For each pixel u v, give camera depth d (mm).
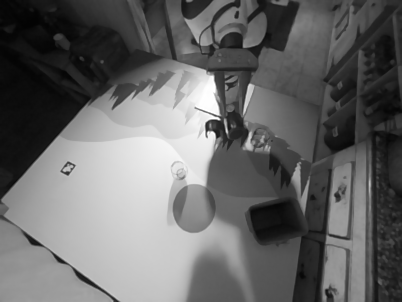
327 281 676
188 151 746
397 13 1242
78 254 585
